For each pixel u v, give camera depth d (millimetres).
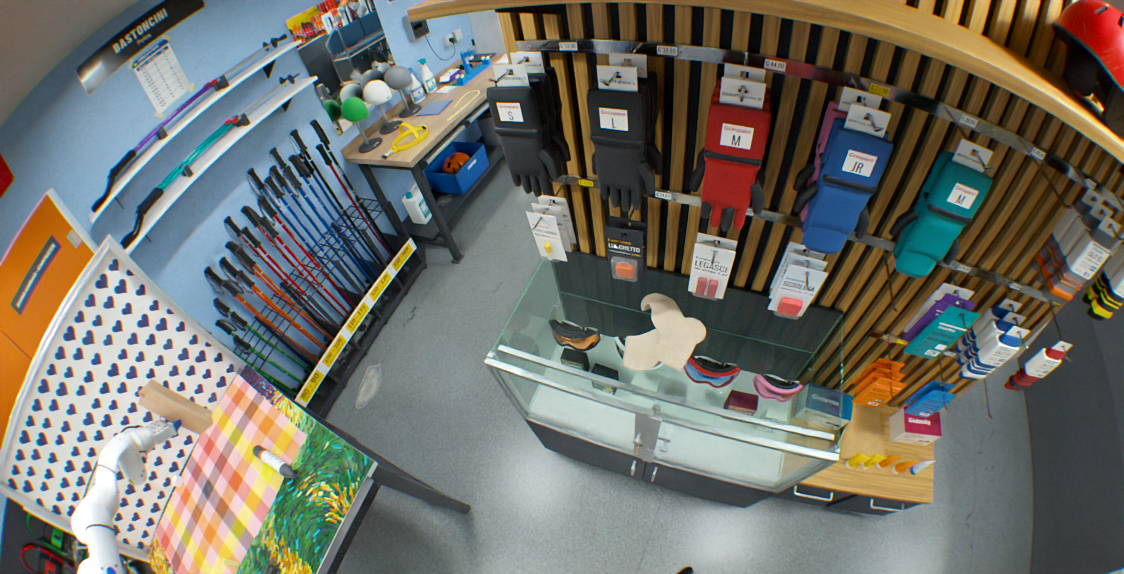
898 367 950
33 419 331
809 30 538
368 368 2218
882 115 464
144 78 847
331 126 1982
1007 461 1289
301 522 870
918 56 467
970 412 1543
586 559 1488
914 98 519
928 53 300
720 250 810
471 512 1658
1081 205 356
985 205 583
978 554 1054
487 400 2028
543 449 1835
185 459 972
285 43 1494
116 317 702
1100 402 738
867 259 854
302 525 864
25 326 366
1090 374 864
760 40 609
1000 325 625
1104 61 142
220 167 1388
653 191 741
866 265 868
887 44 484
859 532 1348
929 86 494
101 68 615
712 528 1507
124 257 705
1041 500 1000
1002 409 1482
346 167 2184
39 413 362
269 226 1475
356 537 1573
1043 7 246
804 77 600
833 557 1308
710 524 1520
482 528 1606
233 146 1425
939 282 789
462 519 1637
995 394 1553
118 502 381
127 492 680
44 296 451
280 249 1709
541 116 732
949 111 495
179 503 858
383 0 1975
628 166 709
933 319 689
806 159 737
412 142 2057
